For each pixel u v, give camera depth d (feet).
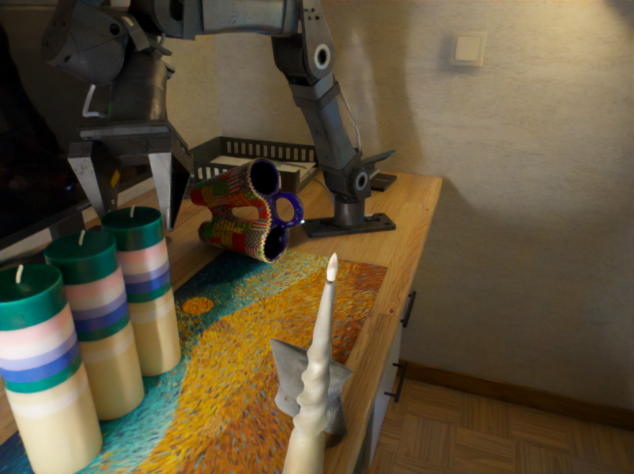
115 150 1.789
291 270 2.720
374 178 4.159
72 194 2.575
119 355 1.637
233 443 1.628
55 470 1.480
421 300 5.016
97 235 1.589
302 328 2.225
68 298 1.490
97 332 1.556
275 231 2.887
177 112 4.192
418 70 4.116
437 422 4.875
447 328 5.053
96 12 1.619
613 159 3.917
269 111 4.703
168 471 1.525
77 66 1.629
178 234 3.146
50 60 1.594
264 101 4.678
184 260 2.823
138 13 1.836
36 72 2.259
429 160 4.398
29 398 1.353
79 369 1.444
